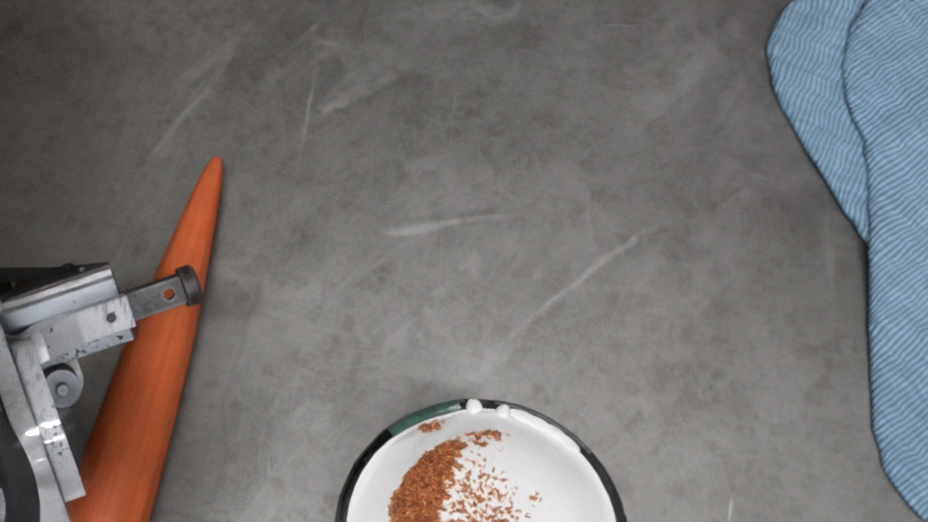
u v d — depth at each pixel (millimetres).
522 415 377
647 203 535
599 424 507
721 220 532
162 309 436
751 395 510
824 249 528
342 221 536
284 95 554
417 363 516
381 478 371
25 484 270
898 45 547
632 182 538
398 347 519
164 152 547
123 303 427
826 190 535
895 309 513
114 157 546
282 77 556
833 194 535
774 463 501
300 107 552
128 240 535
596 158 542
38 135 550
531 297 524
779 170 539
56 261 533
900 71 543
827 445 503
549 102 550
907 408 502
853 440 503
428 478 365
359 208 537
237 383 515
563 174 540
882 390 505
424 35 561
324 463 505
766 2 563
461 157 543
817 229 530
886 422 501
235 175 543
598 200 536
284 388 514
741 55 555
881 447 501
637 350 516
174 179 543
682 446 504
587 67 555
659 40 558
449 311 523
